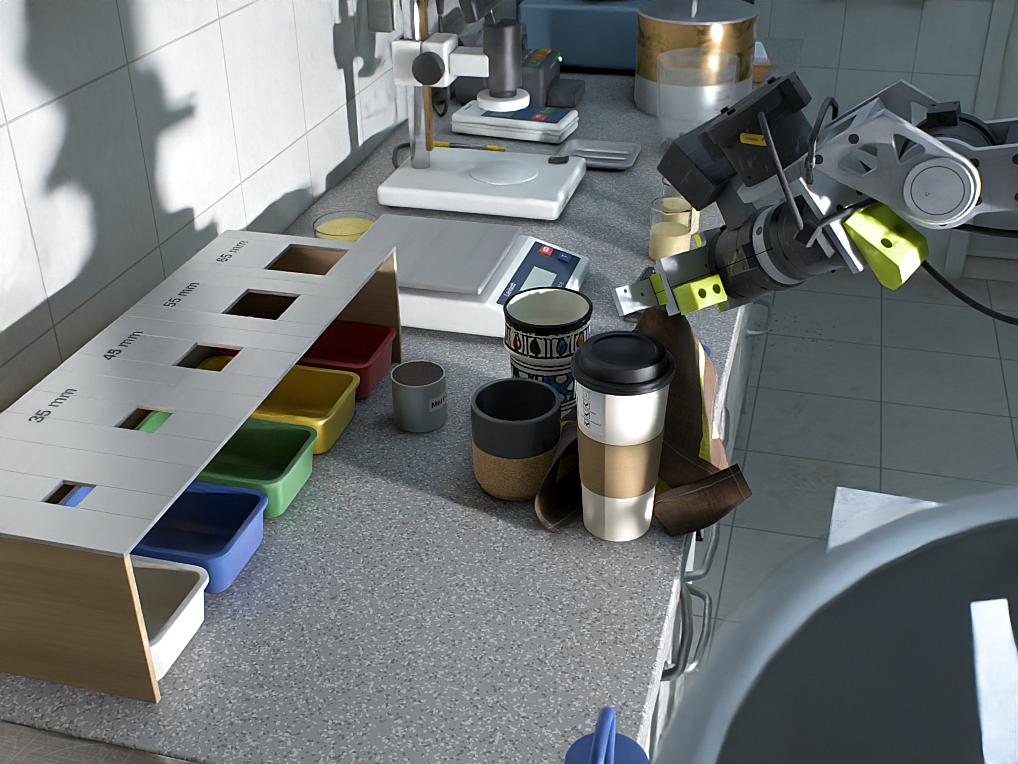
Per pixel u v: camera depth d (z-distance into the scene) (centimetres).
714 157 81.9
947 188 73.1
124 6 119.1
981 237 361.6
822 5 326.8
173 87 129.8
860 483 262.6
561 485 106.9
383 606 93.2
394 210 165.7
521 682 85.8
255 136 149.7
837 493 109.3
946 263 351.6
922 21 322.0
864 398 294.1
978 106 327.7
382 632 90.6
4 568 81.7
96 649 83.3
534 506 101.2
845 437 278.9
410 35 160.6
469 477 108.5
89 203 117.4
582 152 185.0
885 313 334.2
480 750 80.3
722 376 123.8
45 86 108.7
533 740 81.0
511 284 133.5
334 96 171.9
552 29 221.1
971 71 324.9
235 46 142.0
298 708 83.9
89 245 118.3
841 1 325.0
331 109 171.4
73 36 111.8
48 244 111.9
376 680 86.2
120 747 81.0
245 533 94.8
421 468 109.9
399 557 98.5
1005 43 318.1
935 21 321.1
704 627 148.0
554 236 156.7
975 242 362.8
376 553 99.0
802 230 77.6
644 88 200.8
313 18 161.9
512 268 136.9
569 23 219.7
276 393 119.6
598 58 221.5
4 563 81.4
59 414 93.2
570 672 86.6
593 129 195.3
